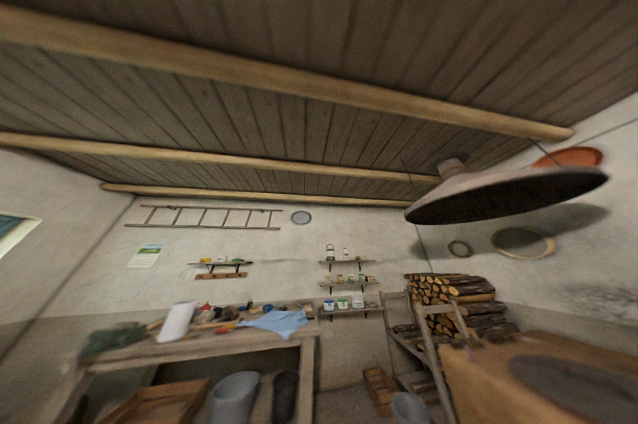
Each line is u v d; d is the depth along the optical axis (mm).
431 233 2119
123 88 754
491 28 589
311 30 582
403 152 1252
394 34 598
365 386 1313
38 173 1172
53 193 1247
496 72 729
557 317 1040
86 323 1237
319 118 938
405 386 1232
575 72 738
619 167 866
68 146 1002
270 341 924
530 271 1177
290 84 684
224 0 511
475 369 737
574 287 983
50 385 1055
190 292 1466
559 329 1029
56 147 1001
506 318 1295
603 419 476
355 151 1226
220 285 1540
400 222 2417
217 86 756
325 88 704
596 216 925
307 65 697
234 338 872
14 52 620
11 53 622
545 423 511
